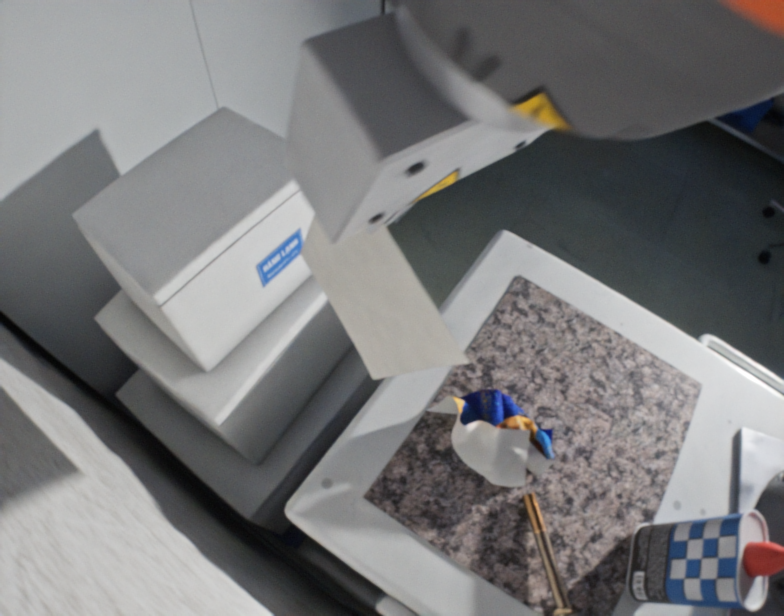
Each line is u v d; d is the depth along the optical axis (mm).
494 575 522
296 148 157
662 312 1746
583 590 511
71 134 685
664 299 1780
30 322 791
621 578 517
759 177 2255
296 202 644
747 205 2120
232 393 686
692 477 586
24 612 160
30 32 533
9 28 505
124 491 523
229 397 683
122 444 832
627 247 1915
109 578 268
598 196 2070
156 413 964
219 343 678
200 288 575
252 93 1003
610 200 2061
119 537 360
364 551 537
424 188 174
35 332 811
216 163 630
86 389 1088
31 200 680
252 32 897
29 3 508
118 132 766
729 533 403
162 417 960
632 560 514
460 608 503
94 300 916
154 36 716
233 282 627
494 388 653
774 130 2195
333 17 1072
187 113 880
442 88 113
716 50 52
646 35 54
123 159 807
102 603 229
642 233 1963
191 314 587
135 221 571
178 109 855
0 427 334
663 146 2319
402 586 516
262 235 623
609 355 684
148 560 366
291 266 728
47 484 324
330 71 110
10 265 699
